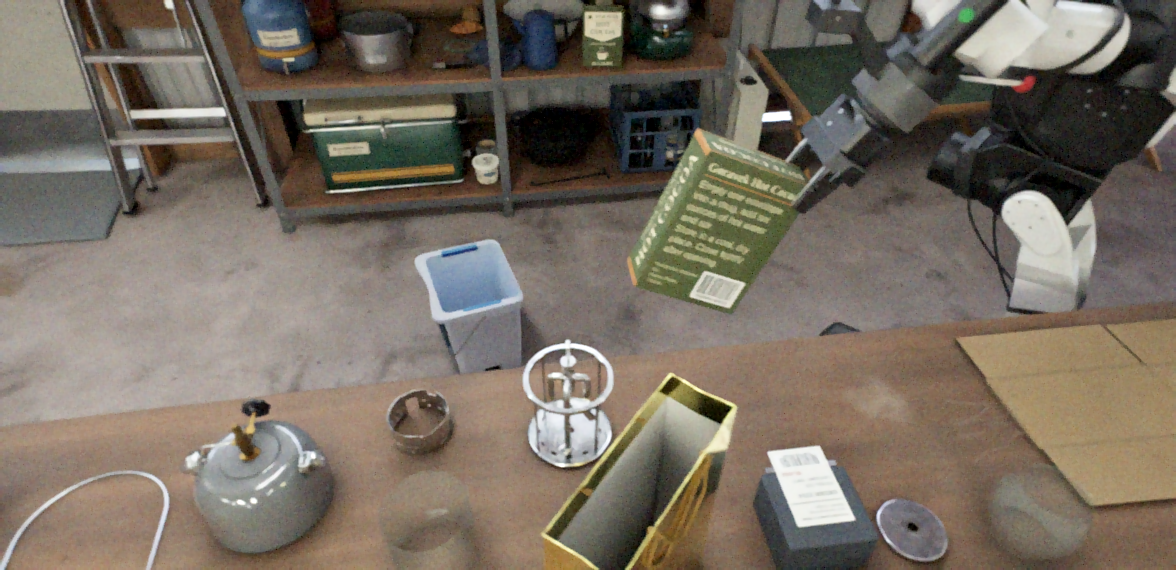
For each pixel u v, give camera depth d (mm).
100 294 2572
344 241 2831
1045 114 1298
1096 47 994
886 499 1020
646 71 2648
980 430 1116
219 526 907
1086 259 1521
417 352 2381
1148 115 1206
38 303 2533
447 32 2871
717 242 869
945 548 957
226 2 2713
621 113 2941
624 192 3000
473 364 2236
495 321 2139
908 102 766
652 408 745
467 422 1107
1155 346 1251
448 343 2166
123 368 2313
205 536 963
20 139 3106
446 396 1146
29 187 3040
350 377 2294
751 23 3353
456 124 2787
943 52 719
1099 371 1205
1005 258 2814
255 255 2753
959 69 765
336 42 2766
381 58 2545
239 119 2866
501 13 3021
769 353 1230
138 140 2788
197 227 2878
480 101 3314
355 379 2288
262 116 3020
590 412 1126
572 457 1061
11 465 1047
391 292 2607
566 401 983
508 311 2097
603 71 2631
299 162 3041
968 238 2909
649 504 911
